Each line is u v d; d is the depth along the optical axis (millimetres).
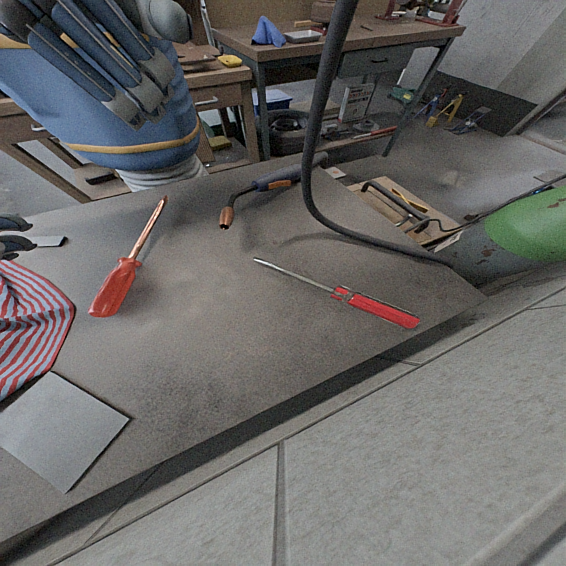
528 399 150
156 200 393
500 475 109
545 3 1527
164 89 234
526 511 90
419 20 1145
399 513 111
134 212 376
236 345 257
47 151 1922
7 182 1685
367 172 1779
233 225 361
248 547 129
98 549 189
